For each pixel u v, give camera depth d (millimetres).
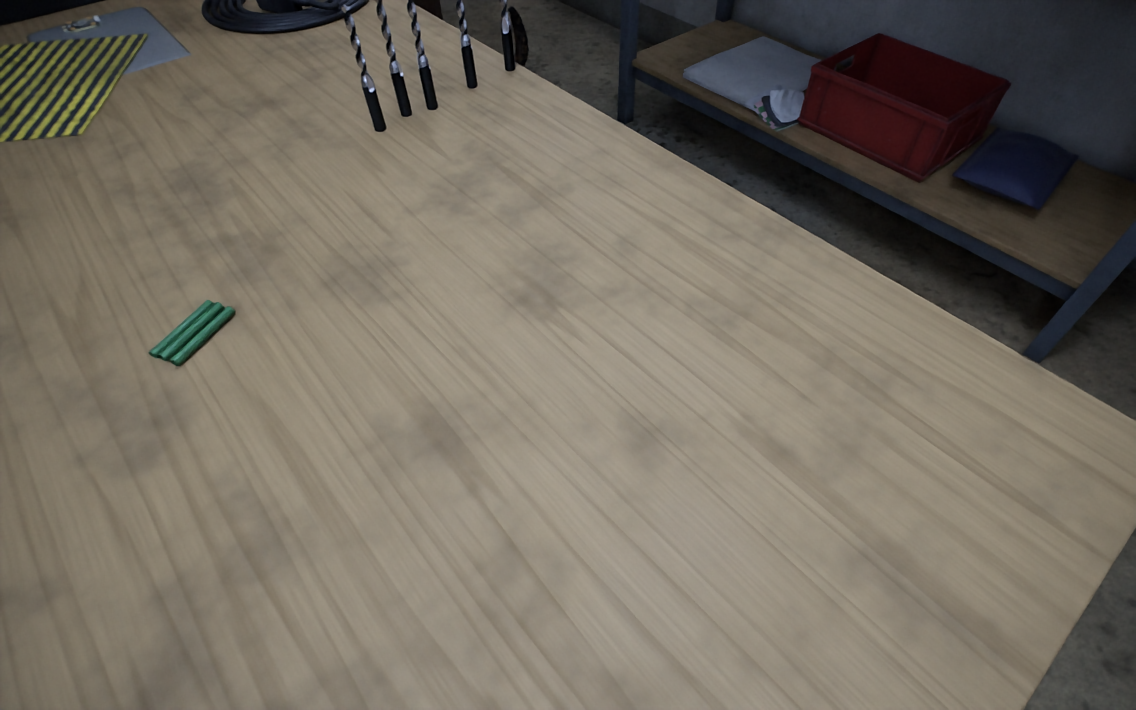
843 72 1685
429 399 338
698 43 2033
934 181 1525
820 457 314
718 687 247
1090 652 1030
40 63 600
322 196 459
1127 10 1381
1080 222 1420
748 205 450
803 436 322
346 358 357
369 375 349
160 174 479
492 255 415
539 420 329
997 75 1640
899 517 293
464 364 354
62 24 663
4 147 505
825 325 373
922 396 339
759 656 254
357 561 280
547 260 412
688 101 1872
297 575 276
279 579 275
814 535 287
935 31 1699
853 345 362
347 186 467
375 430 325
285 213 446
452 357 358
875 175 1542
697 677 249
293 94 560
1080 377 1402
